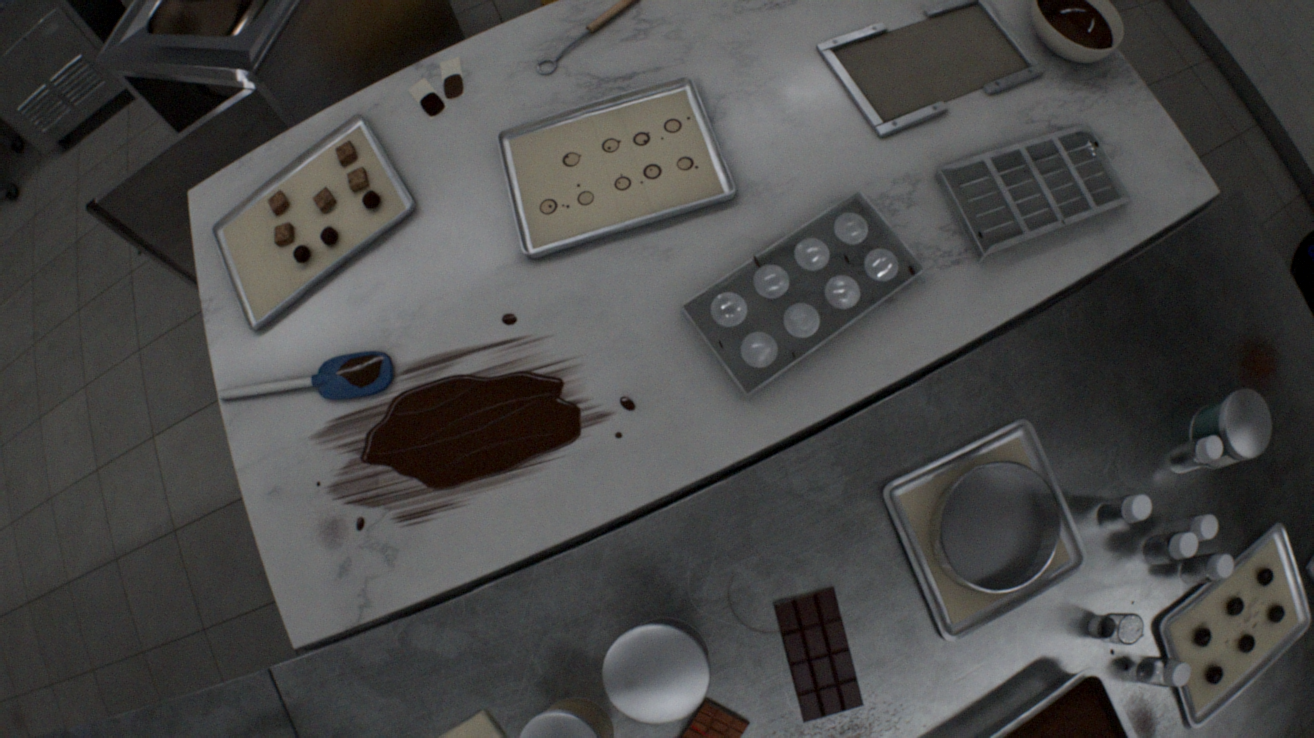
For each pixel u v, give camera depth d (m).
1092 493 0.836
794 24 1.072
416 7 1.657
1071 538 0.813
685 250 0.954
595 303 0.933
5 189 2.027
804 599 0.803
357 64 1.497
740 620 0.806
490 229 0.971
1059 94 1.029
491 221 0.975
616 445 0.875
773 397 0.890
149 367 1.864
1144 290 0.922
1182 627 0.765
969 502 0.833
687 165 0.989
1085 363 0.891
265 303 0.941
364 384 0.890
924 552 0.820
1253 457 0.755
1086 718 0.714
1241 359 0.884
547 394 0.895
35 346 1.899
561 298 0.937
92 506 1.716
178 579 1.654
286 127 1.378
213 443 1.787
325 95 1.417
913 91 1.026
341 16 1.376
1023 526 0.820
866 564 0.822
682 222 0.966
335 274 0.957
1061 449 0.857
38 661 1.523
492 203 0.983
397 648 0.795
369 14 1.475
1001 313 0.917
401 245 0.968
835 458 0.864
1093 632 0.763
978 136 1.003
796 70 1.043
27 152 2.203
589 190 0.980
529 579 0.825
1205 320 0.905
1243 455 0.753
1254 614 0.758
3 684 1.471
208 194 1.012
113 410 1.820
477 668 0.789
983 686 0.766
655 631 0.675
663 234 0.962
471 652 0.795
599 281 0.943
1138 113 1.019
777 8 1.083
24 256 2.026
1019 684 0.763
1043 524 0.820
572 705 0.728
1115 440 0.857
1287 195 1.973
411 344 0.921
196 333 1.897
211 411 1.818
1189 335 0.899
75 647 1.556
